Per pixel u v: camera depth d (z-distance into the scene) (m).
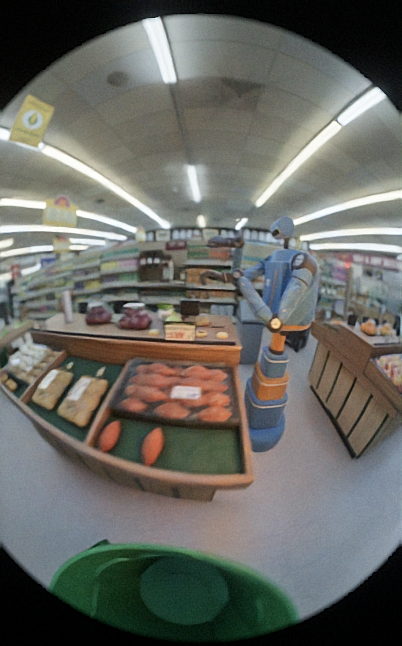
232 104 1.000
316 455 0.949
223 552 0.431
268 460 1.034
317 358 1.613
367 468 0.569
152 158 2.475
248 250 3.657
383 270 4.634
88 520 0.457
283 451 1.082
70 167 1.734
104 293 3.787
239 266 0.979
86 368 0.807
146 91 0.692
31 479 0.450
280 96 0.625
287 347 2.851
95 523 0.462
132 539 0.454
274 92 0.594
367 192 1.557
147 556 0.216
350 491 0.499
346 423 0.939
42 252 8.186
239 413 0.591
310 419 1.334
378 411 0.592
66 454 0.750
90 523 0.444
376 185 1.114
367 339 0.830
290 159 2.031
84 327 0.951
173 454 0.472
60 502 0.460
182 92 0.814
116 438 0.467
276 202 4.591
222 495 0.815
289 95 0.545
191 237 3.750
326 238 7.061
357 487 0.487
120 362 0.860
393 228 1.875
